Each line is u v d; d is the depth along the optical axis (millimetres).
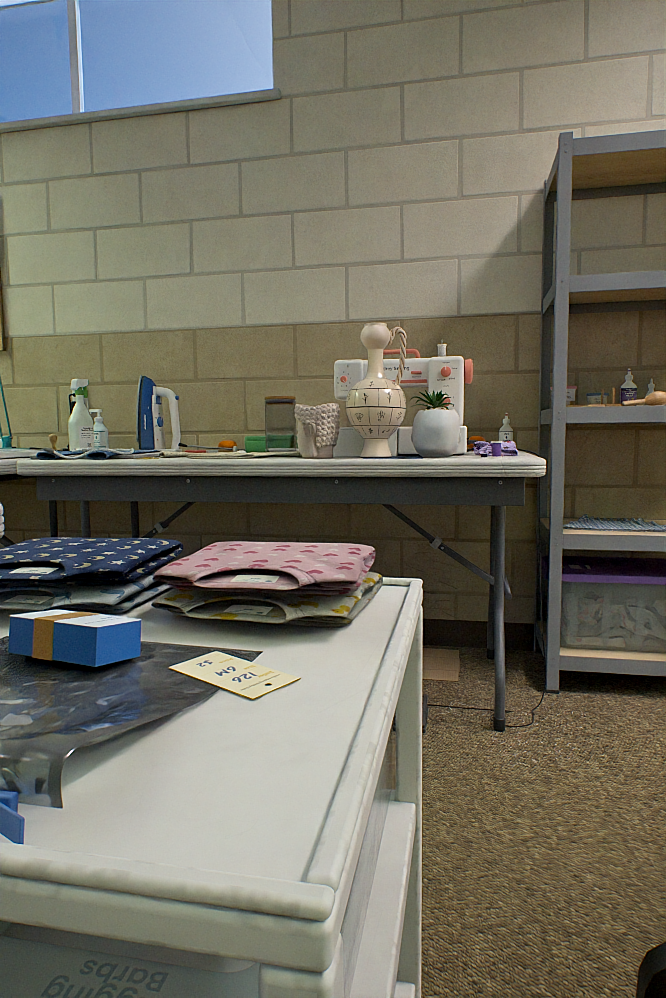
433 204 2313
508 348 2310
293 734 288
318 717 304
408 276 2356
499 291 2297
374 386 1708
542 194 2236
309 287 2434
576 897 1132
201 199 2484
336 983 185
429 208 2317
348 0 2300
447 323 2344
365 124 2332
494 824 1344
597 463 2289
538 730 1761
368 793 246
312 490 1761
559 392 1913
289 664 374
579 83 2178
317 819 224
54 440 2552
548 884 1165
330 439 1762
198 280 2519
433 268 2335
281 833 217
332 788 244
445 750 1657
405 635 409
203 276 2513
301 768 258
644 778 1514
